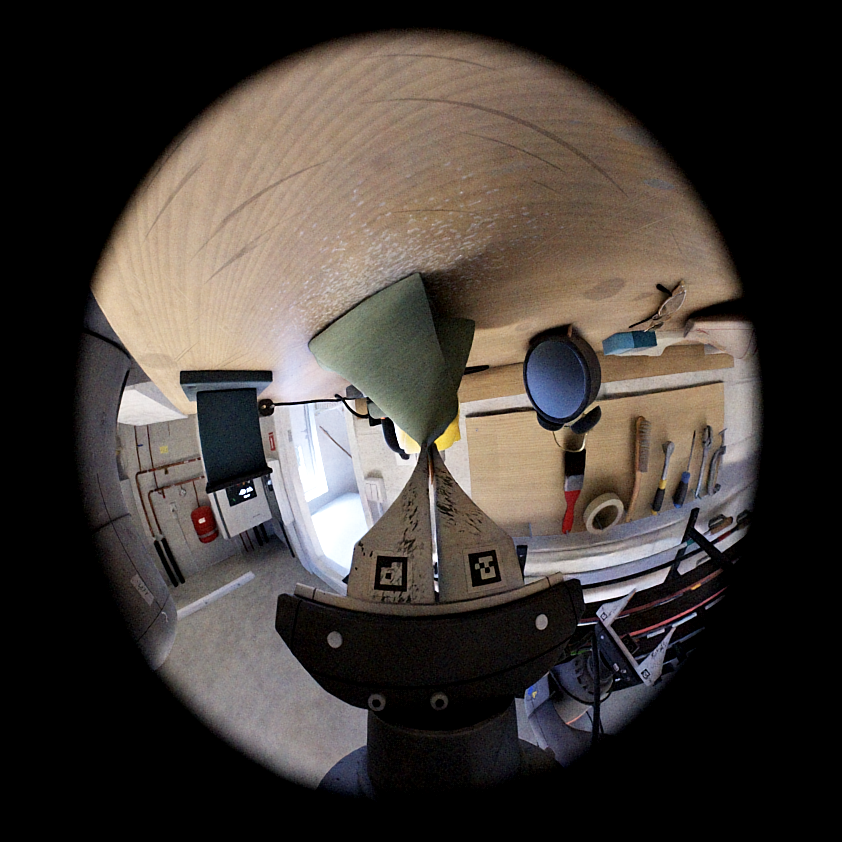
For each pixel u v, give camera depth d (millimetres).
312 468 2787
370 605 51
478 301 108
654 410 195
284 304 69
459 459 481
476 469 447
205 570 750
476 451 443
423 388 120
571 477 297
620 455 257
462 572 57
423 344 104
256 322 72
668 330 86
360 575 56
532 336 185
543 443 361
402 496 89
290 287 60
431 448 122
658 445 190
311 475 2745
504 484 414
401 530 73
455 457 486
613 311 94
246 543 1360
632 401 233
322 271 59
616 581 188
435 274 78
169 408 290
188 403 123
